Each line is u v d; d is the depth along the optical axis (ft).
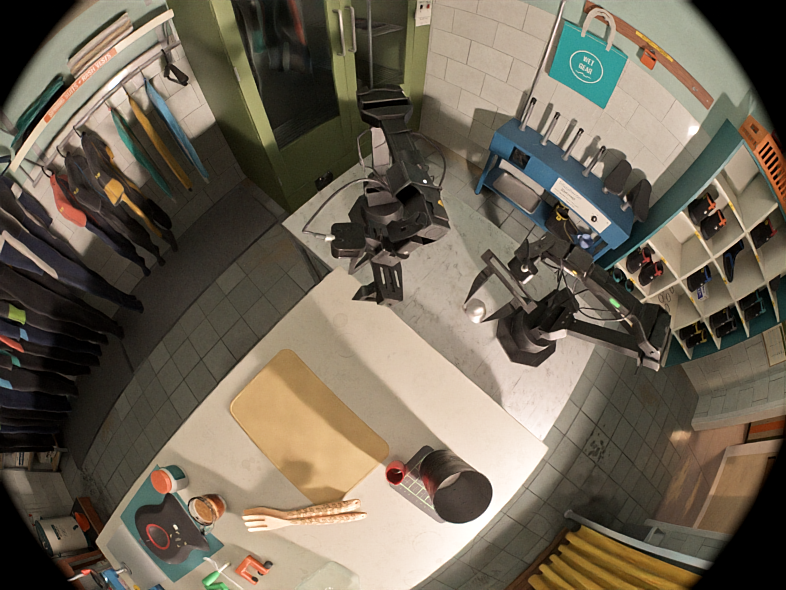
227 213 6.162
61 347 2.742
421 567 1.472
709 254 2.193
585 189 4.042
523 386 2.291
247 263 5.673
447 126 6.307
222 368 4.877
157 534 1.320
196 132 4.486
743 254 1.761
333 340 2.142
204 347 5.013
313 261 3.759
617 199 4.022
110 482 3.549
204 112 4.282
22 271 1.595
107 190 2.259
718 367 3.236
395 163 1.252
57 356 2.626
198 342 5.046
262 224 6.008
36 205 1.703
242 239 5.877
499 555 3.510
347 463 1.807
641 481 3.679
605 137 3.496
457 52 4.300
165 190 3.384
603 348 4.968
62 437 3.630
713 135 1.376
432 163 6.668
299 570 1.435
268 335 2.150
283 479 1.749
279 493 1.704
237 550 1.458
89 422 4.068
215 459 1.768
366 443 1.864
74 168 1.844
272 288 5.467
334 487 1.736
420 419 1.933
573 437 4.340
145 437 4.210
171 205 5.199
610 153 3.643
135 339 4.999
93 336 3.698
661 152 2.664
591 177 4.178
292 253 5.743
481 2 2.896
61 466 3.152
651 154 2.884
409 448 1.856
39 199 1.855
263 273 5.585
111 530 1.187
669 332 1.129
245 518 1.492
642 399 4.465
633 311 1.208
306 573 1.427
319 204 2.974
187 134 4.336
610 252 4.712
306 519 1.579
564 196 4.386
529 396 2.256
